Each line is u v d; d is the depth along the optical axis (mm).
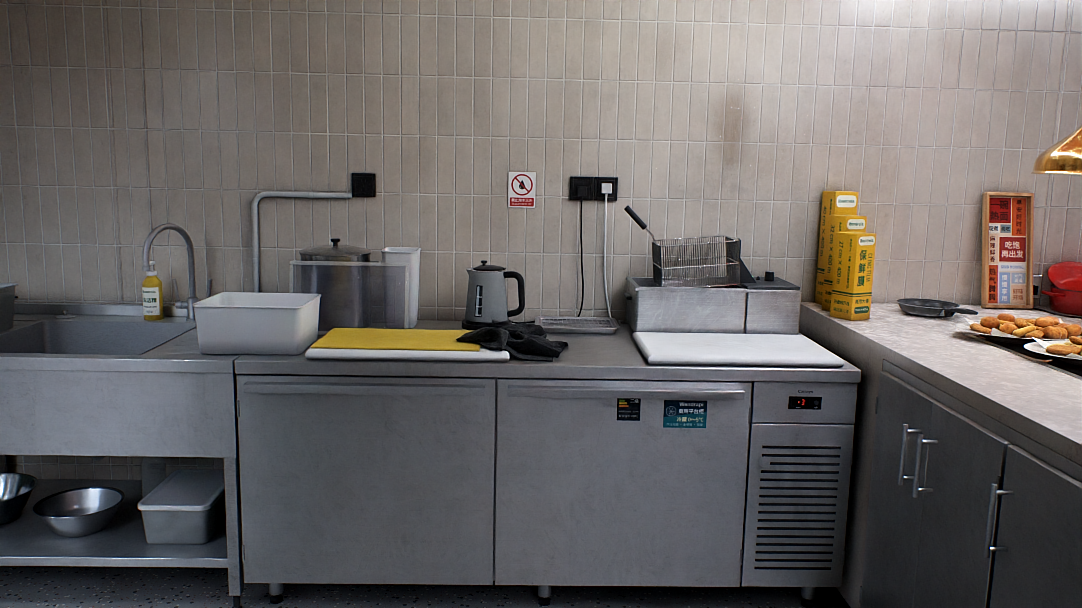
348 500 2574
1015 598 1757
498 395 2535
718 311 2935
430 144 3124
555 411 2547
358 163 3128
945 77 3132
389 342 2603
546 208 3171
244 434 2534
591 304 3232
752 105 3130
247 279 3185
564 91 3107
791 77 3118
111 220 3138
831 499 2616
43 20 3023
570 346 2784
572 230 3186
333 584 2841
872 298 3255
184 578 2859
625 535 2614
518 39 3073
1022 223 3197
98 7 3021
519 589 2835
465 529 2598
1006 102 3151
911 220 3212
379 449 2552
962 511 1971
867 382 2573
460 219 3169
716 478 2592
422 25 3057
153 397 2514
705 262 2937
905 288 3252
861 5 3084
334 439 2544
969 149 3177
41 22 3024
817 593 2852
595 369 2521
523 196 3156
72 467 3282
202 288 3186
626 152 3146
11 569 2895
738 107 3130
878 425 2439
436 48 3072
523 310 3230
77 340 3039
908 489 2245
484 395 2499
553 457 2569
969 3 3092
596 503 2595
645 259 3210
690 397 2515
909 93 3137
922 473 2169
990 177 3193
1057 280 3131
